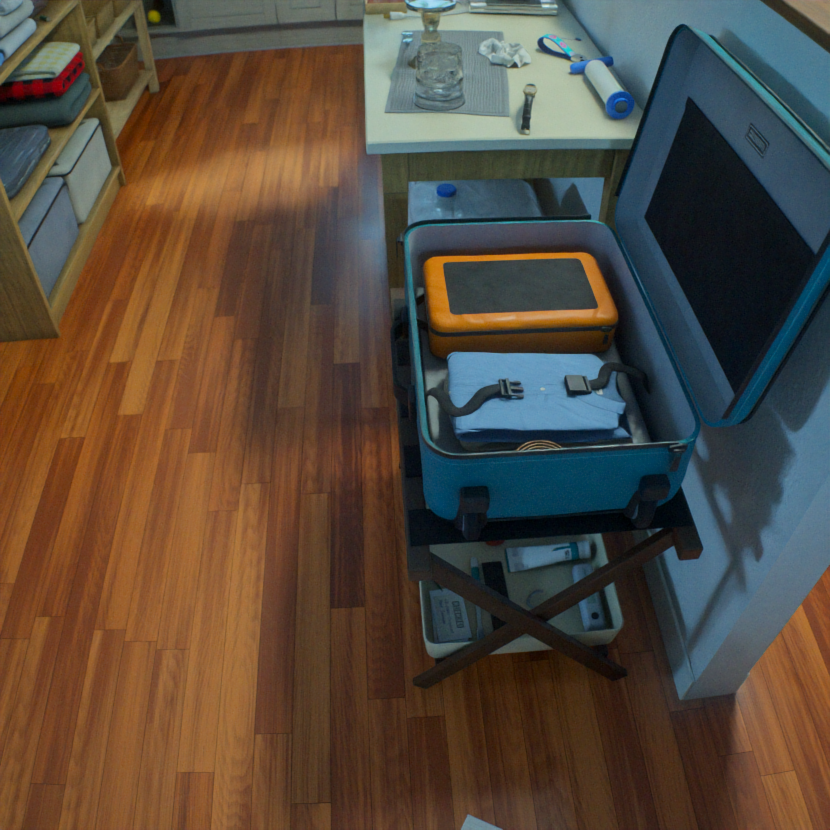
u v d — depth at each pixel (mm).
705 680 1283
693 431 935
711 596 1216
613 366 1131
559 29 1695
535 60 1543
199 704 1348
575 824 1193
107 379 1964
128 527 1630
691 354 1026
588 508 1004
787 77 871
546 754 1282
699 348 1028
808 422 897
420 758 1281
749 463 1067
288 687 1376
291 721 1329
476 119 1329
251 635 1451
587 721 1323
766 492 1017
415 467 1112
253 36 3623
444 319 1151
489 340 1169
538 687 1373
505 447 1067
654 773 1249
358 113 3084
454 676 1392
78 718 1318
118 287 2252
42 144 2040
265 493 1698
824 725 1291
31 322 2038
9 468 1747
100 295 2226
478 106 1363
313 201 2578
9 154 1955
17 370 1995
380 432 1826
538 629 1189
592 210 1810
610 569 1107
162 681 1378
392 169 1336
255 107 3156
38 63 2087
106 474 1736
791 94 867
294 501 1682
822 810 1181
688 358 1023
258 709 1344
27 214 2015
